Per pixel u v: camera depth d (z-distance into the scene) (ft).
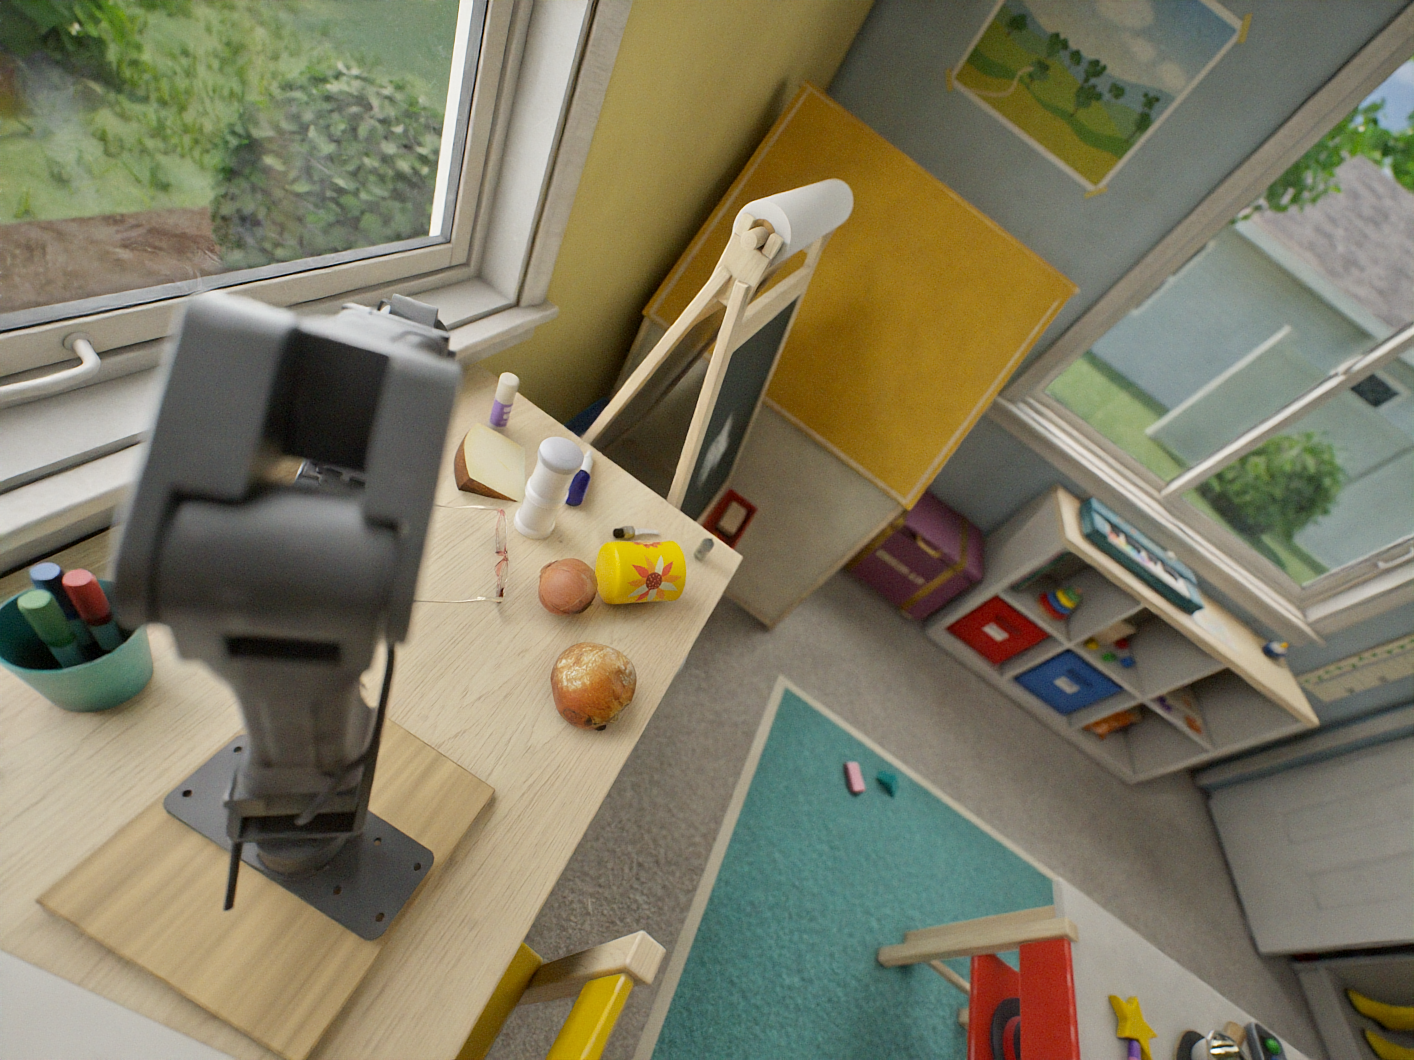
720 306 2.937
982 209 5.819
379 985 1.446
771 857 4.620
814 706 5.830
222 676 0.769
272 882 1.431
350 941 1.431
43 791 1.379
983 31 5.104
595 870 3.975
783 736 5.416
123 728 1.516
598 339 4.621
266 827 1.298
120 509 1.806
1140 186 5.277
